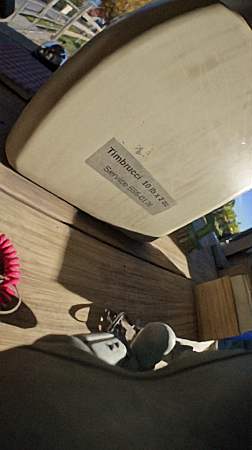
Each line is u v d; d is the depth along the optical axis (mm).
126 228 188
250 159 120
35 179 120
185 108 86
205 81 71
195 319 302
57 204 147
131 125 95
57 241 133
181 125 97
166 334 81
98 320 133
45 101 74
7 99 121
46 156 103
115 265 181
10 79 116
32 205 126
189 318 281
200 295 336
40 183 125
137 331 149
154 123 95
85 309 128
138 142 106
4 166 109
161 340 78
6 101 120
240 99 78
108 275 167
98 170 121
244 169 130
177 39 50
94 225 179
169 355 103
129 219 175
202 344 287
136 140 104
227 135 102
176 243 368
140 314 180
